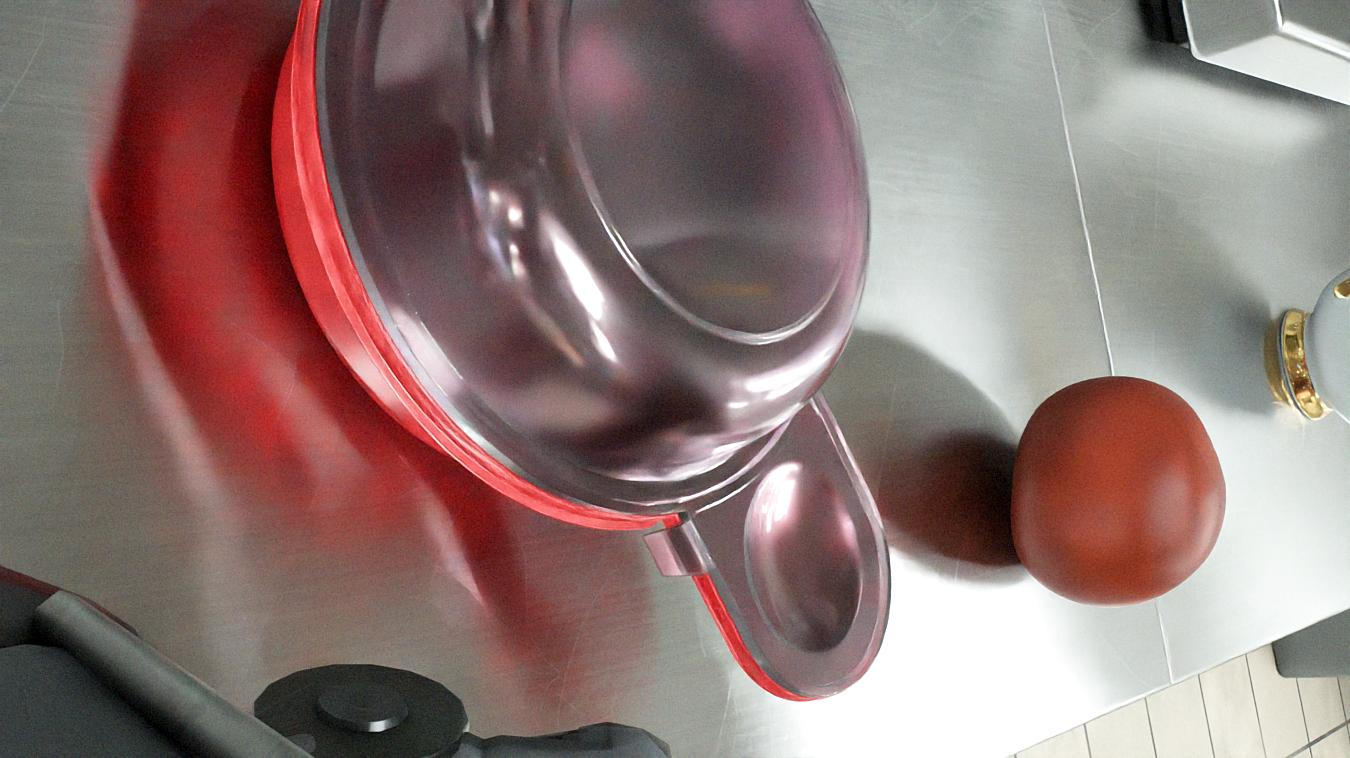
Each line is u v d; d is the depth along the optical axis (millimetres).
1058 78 532
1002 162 490
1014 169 495
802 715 365
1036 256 495
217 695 54
